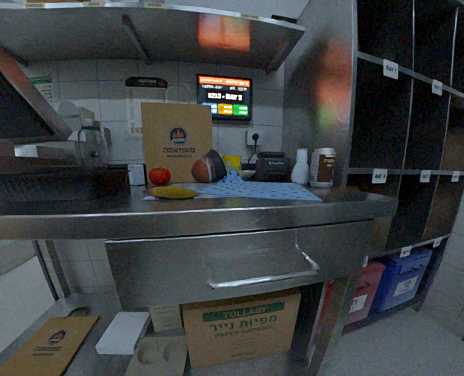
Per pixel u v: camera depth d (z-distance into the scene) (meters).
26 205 0.210
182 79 0.687
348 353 0.617
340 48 0.402
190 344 0.455
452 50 0.437
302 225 0.234
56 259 0.710
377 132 0.570
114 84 0.641
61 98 0.611
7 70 0.266
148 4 0.396
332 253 0.263
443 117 0.504
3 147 0.272
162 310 0.596
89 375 0.423
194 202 0.242
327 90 0.474
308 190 0.360
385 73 0.389
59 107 0.454
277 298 0.465
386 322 0.737
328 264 0.267
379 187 0.575
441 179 0.683
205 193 0.303
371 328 0.719
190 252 0.215
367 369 0.537
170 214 0.195
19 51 0.479
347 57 0.384
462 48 0.530
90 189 0.251
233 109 0.711
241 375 0.463
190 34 0.513
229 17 0.446
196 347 0.461
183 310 0.422
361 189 0.657
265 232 0.229
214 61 0.671
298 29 0.483
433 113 0.537
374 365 0.546
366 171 0.449
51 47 0.493
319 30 0.474
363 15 0.513
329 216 0.239
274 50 0.595
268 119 0.793
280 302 0.471
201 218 0.203
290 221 0.228
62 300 0.715
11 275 1.024
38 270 1.131
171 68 0.669
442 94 0.484
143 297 0.217
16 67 0.283
